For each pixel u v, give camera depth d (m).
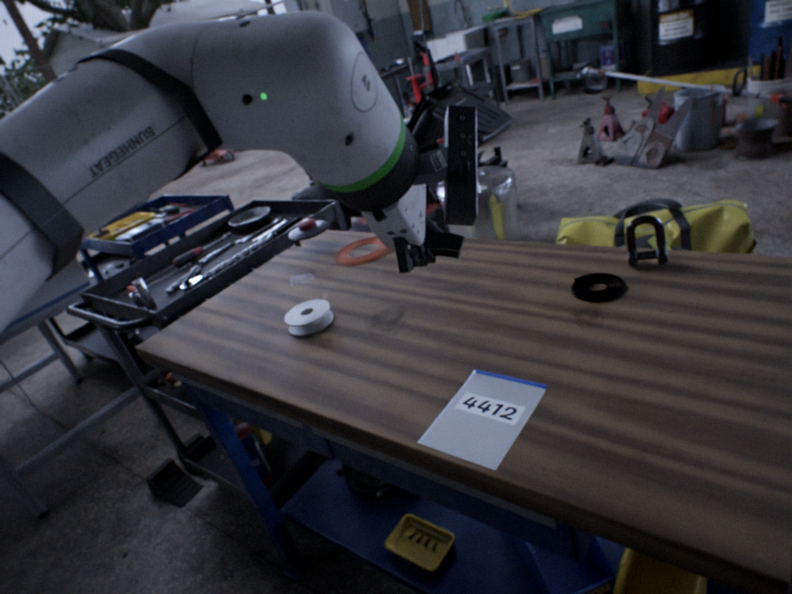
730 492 0.553
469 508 0.785
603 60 5.618
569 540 0.683
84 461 2.311
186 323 1.234
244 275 1.499
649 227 2.332
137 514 1.954
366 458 0.894
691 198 3.075
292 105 0.388
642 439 0.638
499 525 0.762
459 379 0.819
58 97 0.362
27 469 1.998
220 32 0.404
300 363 0.968
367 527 1.417
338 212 1.754
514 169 4.285
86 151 0.356
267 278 1.348
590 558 1.195
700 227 2.175
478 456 0.677
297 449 1.860
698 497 0.557
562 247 1.108
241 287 1.339
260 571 1.617
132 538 1.858
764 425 0.614
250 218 1.937
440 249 0.693
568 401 0.722
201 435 2.104
